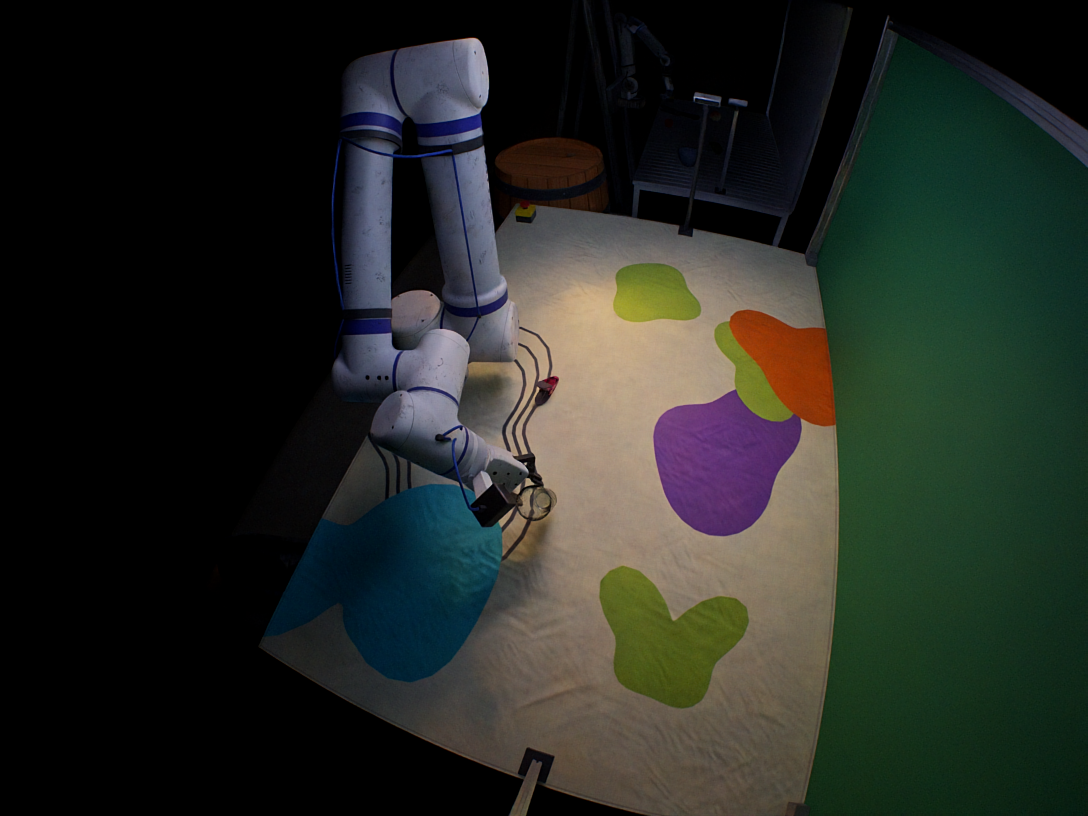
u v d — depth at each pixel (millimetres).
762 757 681
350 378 758
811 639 801
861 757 523
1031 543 347
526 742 755
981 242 523
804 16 1748
